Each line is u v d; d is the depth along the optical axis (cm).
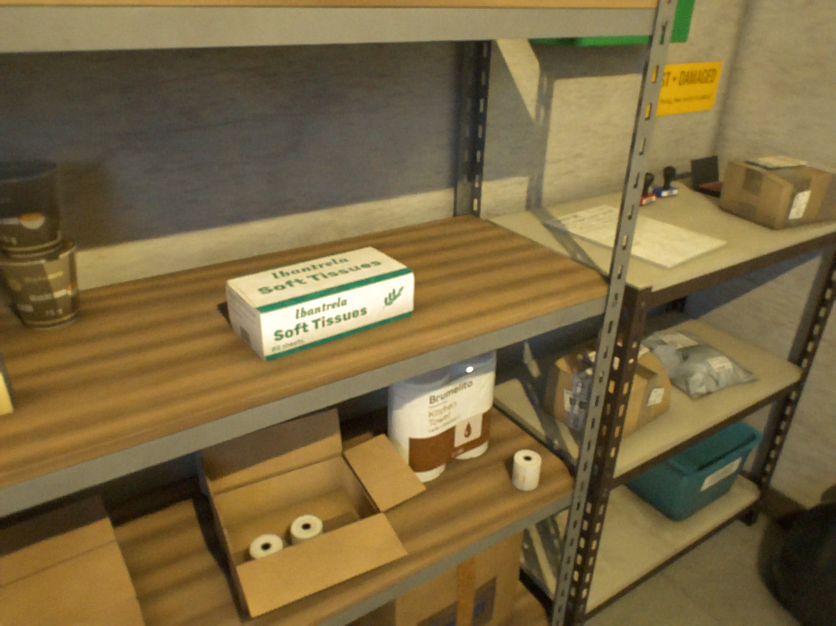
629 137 156.5
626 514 173.7
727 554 177.3
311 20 59.9
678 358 160.4
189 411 70.2
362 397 141.5
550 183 147.7
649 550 162.7
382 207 124.6
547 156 143.7
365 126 115.7
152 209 100.8
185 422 69.4
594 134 149.3
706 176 162.6
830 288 155.5
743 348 174.0
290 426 108.4
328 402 79.5
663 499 171.3
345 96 111.3
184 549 105.9
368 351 82.5
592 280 104.3
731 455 165.9
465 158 131.1
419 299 96.6
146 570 102.0
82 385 74.3
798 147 159.1
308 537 100.3
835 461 170.0
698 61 159.6
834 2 145.2
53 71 86.5
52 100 87.8
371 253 93.8
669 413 146.4
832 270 154.1
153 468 119.3
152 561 103.6
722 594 165.4
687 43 154.7
